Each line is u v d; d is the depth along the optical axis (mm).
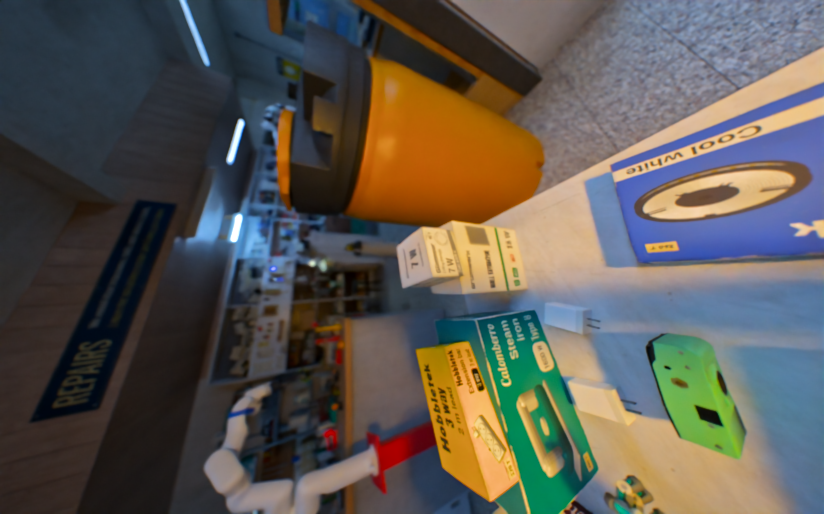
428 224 1279
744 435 187
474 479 231
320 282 3780
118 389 1479
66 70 1627
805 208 161
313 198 860
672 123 755
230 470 812
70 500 1243
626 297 276
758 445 191
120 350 1543
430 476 1350
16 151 1263
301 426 2894
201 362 2658
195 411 2527
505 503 249
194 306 2401
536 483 242
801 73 184
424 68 1462
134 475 1674
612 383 283
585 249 320
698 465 219
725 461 205
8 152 1264
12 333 1382
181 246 2080
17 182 1400
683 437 191
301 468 2616
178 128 2386
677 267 239
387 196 923
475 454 233
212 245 2740
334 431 1546
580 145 1014
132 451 1636
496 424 260
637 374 263
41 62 1479
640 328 263
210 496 2327
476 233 373
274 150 4249
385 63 790
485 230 388
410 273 346
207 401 2603
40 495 1210
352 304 3875
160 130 2292
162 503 2058
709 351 203
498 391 274
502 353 304
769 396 188
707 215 201
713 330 216
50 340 1436
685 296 233
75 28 1666
